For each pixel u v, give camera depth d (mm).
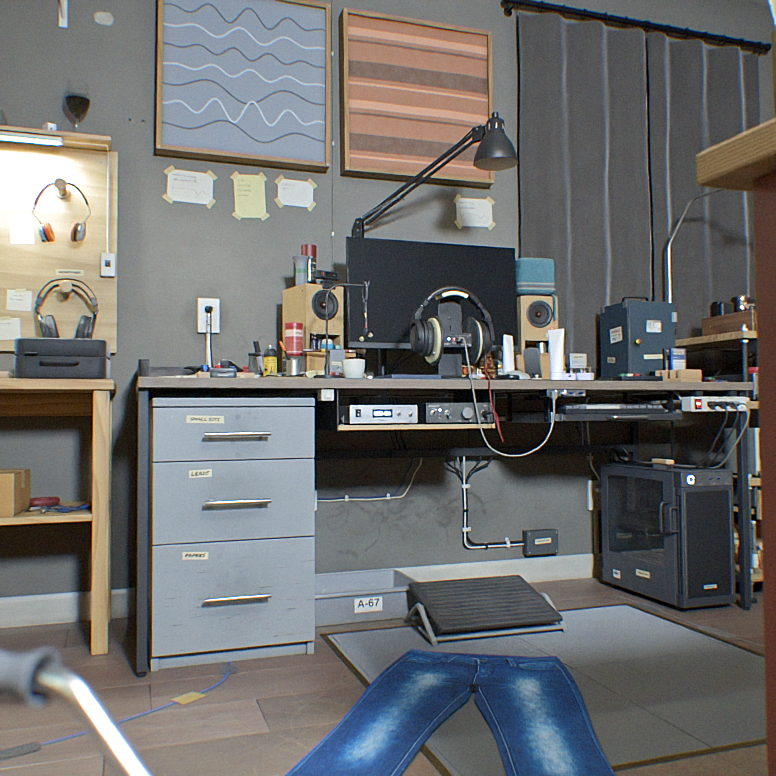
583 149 3042
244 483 2012
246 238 2647
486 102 2899
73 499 2439
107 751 216
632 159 3097
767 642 609
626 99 3116
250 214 2653
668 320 2785
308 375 2283
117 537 2476
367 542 2743
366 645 2146
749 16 3397
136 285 2525
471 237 2921
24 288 2387
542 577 2949
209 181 2613
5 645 2171
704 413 3236
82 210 2451
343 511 2719
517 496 2941
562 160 2970
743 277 3220
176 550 1951
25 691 218
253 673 1919
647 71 3313
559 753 1445
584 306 3013
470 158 2866
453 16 2932
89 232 2455
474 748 1480
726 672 1902
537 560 2948
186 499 1963
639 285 3077
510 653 2066
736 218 3230
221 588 1982
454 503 2856
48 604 2394
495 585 2409
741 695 1747
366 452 2701
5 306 2369
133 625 2367
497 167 2355
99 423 2101
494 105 2974
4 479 2042
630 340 2740
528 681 1830
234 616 1990
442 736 1536
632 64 3112
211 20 2575
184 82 2540
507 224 2972
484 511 2894
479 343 2207
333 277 2458
